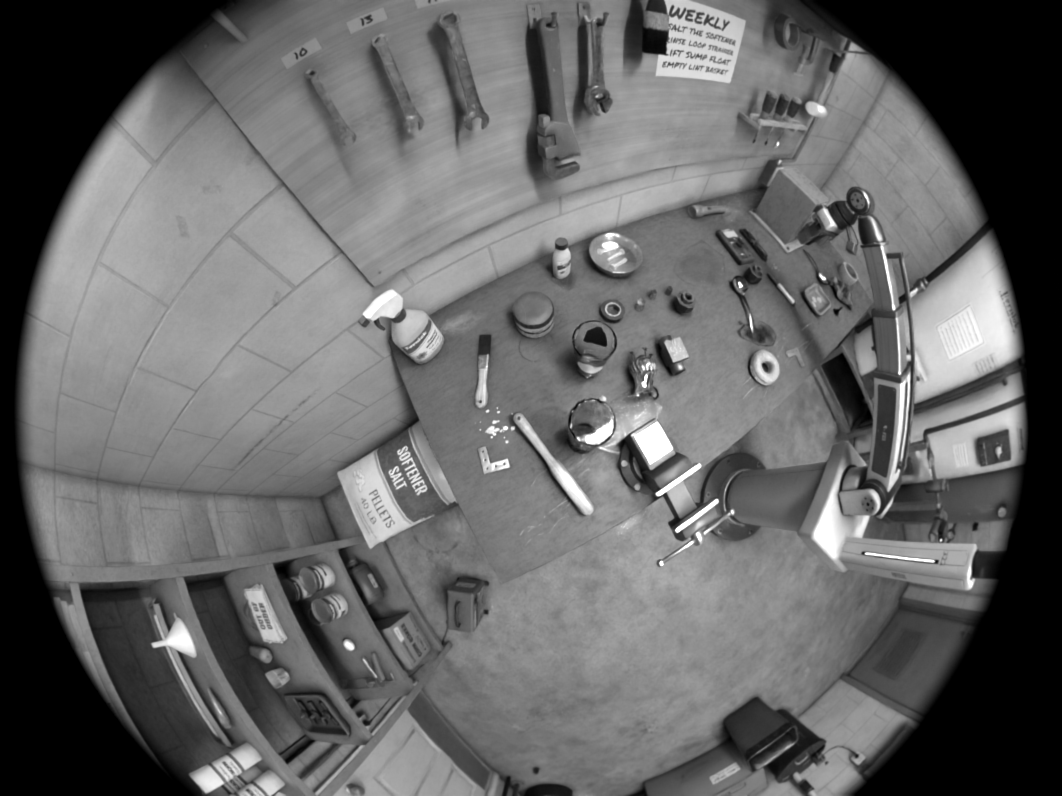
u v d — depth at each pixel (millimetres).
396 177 392
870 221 256
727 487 1321
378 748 732
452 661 1361
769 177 715
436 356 784
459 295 809
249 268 373
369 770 579
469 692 1300
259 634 633
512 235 690
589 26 206
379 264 549
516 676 1309
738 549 1330
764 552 1296
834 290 683
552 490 681
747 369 686
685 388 696
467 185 478
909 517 790
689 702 1120
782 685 999
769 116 388
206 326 388
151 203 131
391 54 184
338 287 557
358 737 524
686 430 674
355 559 1346
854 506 496
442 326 802
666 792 739
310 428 965
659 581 1358
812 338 676
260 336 518
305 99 184
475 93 275
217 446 686
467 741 1194
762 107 354
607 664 1275
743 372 685
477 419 735
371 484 1238
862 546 441
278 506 1261
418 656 1145
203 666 281
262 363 584
